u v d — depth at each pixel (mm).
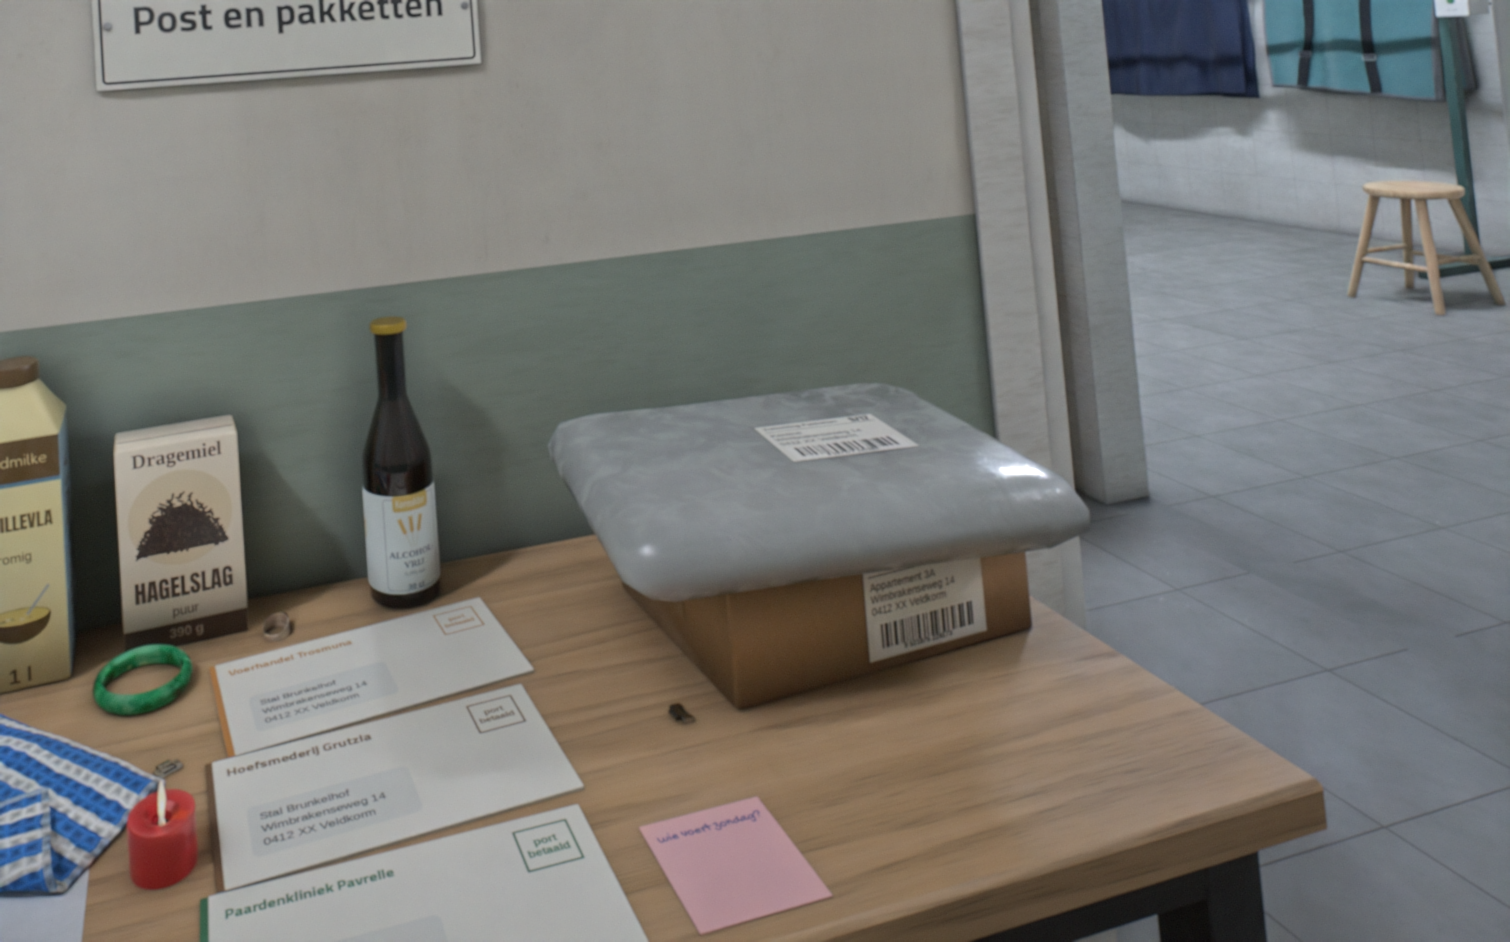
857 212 1053
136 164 896
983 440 788
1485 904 1406
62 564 789
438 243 952
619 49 1004
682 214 1009
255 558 899
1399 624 2030
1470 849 1496
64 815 630
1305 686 1868
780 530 682
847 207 1051
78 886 587
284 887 574
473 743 682
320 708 729
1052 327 1098
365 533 921
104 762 669
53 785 651
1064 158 2659
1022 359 1080
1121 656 730
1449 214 4789
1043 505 704
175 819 595
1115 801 598
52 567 787
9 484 782
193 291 900
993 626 758
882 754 649
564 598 855
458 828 612
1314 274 4540
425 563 861
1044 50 2701
